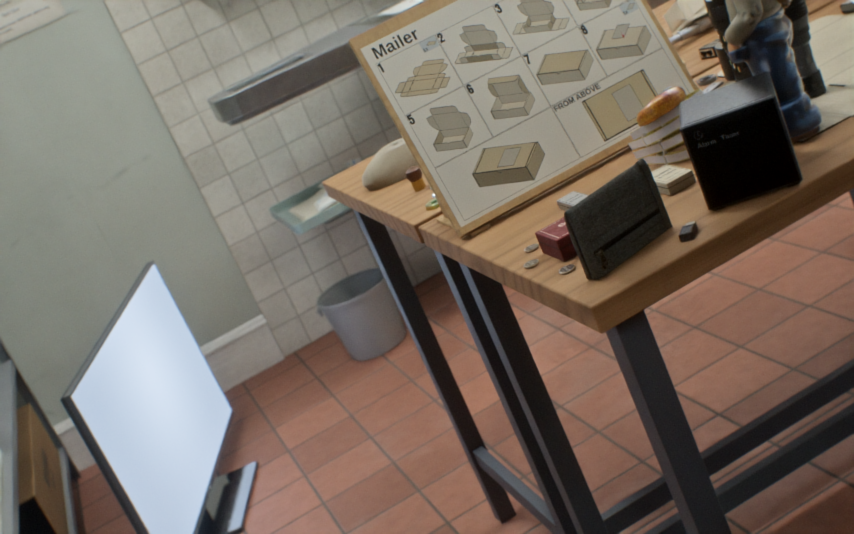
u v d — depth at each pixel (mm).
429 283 4289
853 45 1763
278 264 4151
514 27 1780
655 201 1410
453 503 2815
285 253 4153
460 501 2810
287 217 3846
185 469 3180
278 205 3946
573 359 3241
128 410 2971
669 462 1420
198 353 3644
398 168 2173
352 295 4004
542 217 1656
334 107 4114
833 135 1476
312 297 4213
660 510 2444
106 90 3866
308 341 4238
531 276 1470
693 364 2939
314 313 4226
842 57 1733
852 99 1555
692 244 1352
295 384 3940
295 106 4069
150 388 3165
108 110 3879
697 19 2216
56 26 3782
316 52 3601
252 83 3566
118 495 2769
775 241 3387
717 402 2732
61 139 3848
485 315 1875
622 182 1385
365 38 1746
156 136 3943
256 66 4002
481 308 1877
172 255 4031
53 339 3955
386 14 3721
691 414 2731
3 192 3821
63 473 3735
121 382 2997
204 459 3344
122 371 3030
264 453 3537
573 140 1760
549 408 1923
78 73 3829
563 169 1750
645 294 1330
